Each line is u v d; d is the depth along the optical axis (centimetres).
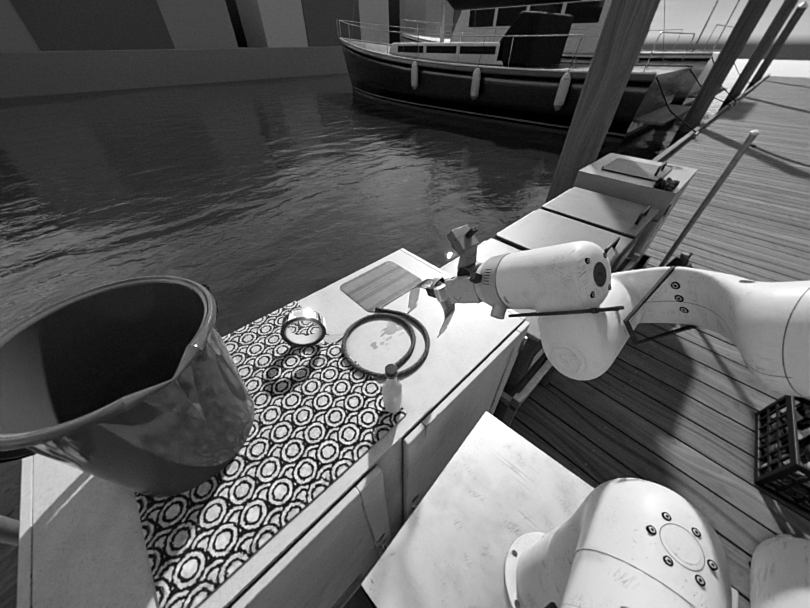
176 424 39.0
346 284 89.2
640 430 135.2
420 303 82.8
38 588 39.8
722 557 22.4
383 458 53.7
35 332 40.9
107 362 49.5
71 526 45.0
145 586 39.9
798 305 19.7
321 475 49.7
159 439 38.1
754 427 136.0
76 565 41.6
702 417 139.8
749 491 116.7
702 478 120.3
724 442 131.0
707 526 23.6
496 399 98.6
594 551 24.0
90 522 45.3
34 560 42.0
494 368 76.4
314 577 55.6
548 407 143.9
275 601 47.3
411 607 41.4
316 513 46.1
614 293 34.0
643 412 141.8
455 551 45.9
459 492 51.9
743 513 112.0
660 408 143.3
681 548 22.0
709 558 21.8
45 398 41.5
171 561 41.5
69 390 44.8
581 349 31.0
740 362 163.4
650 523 23.5
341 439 54.2
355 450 52.7
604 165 188.5
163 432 38.0
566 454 127.5
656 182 163.3
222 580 40.1
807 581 16.8
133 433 35.1
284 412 58.2
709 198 190.1
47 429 29.2
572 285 29.2
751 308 21.5
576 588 22.9
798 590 16.7
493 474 54.0
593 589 21.9
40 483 49.4
